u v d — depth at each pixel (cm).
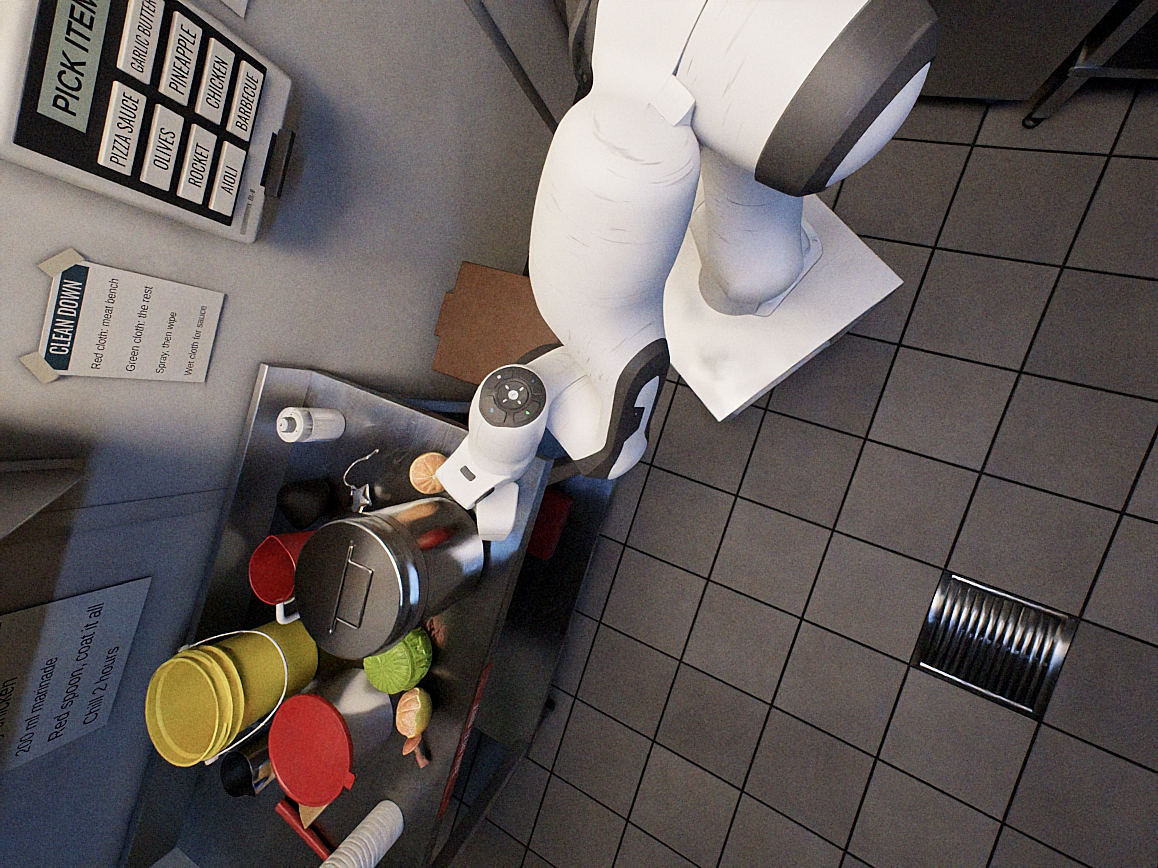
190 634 95.2
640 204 27.1
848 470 147.6
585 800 170.9
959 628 137.5
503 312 120.6
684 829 159.8
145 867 102.5
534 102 146.7
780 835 150.6
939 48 117.5
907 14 22.5
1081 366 131.0
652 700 164.5
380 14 93.7
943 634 139.5
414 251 120.4
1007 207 137.3
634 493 168.9
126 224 68.8
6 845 80.3
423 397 130.5
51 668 77.3
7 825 79.5
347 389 97.4
